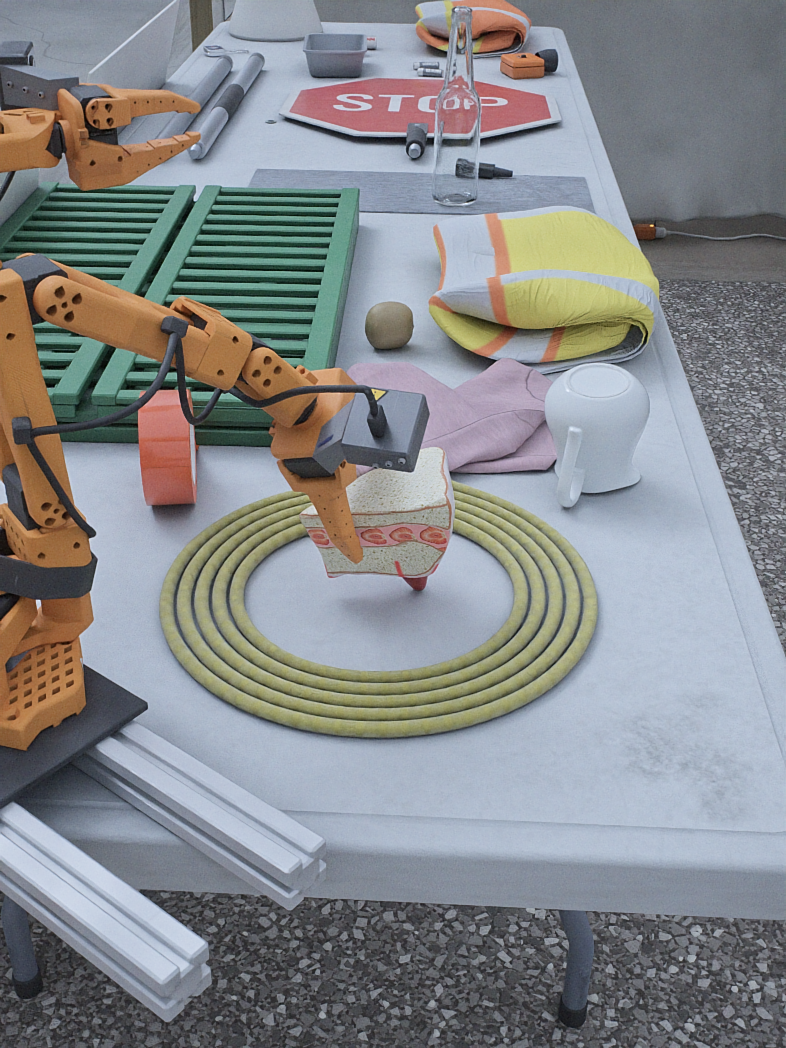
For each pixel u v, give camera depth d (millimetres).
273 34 2550
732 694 789
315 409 775
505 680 787
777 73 3452
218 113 1932
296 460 783
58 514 675
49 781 717
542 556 906
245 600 872
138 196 1515
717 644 834
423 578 868
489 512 958
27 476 656
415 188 1695
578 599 862
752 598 880
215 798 671
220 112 1940
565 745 747
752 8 3330
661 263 3587
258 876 642
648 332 1186
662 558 923
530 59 2280
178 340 667
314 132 1950
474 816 696
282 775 723
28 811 696
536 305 1180
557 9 3353
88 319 636
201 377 698
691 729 761
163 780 675
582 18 3376
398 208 1620
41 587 696
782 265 3583
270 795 709
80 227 1420
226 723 761
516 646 815
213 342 690
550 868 676
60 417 1057
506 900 691
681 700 784
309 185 1702
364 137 1928
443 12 2430
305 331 1167
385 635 839
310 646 828
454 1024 1429
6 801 656
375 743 747
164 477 928
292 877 625
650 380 1186
